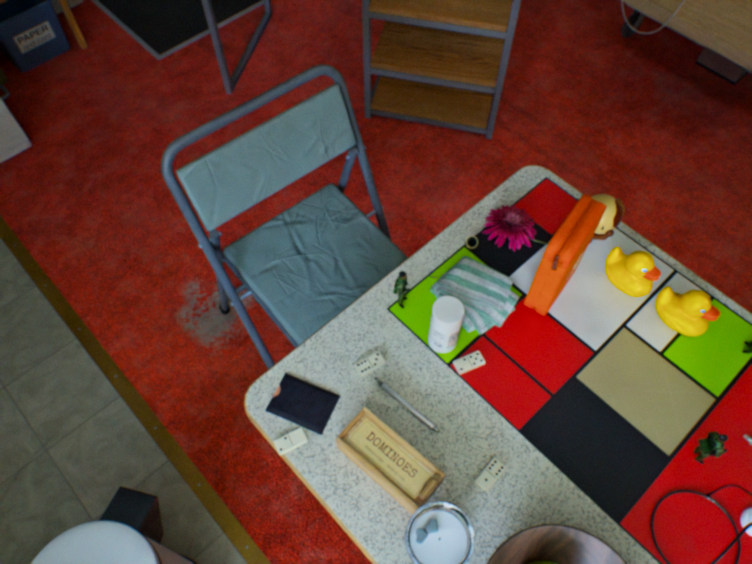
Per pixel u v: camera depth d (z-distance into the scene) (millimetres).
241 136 1260
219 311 1928
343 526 908
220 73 2485
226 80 2363
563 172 2217
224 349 1863
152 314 1925
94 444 1714
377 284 1116
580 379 1021
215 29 2175
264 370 1828
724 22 1999
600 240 1164
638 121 2346
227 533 1594
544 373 1027
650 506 918
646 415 990
